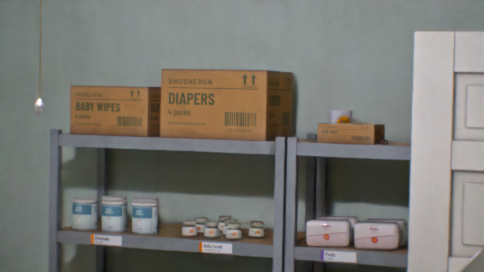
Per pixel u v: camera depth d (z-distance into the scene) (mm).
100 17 4747
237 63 4548
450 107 2995
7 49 4905
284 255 4048
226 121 4110
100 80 4758
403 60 4319
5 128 4923
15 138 4908
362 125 3979
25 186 4900
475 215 2989
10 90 4907
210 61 4587
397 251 3950
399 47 4322
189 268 4653
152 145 4177
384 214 4367
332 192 4434
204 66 4596
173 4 4632
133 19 4696
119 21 4718
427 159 3021
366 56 4367
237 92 4093
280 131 4249
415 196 3035
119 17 4717
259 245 4050
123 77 4721
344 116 4184
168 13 4641
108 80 4746
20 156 4903
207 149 4104
